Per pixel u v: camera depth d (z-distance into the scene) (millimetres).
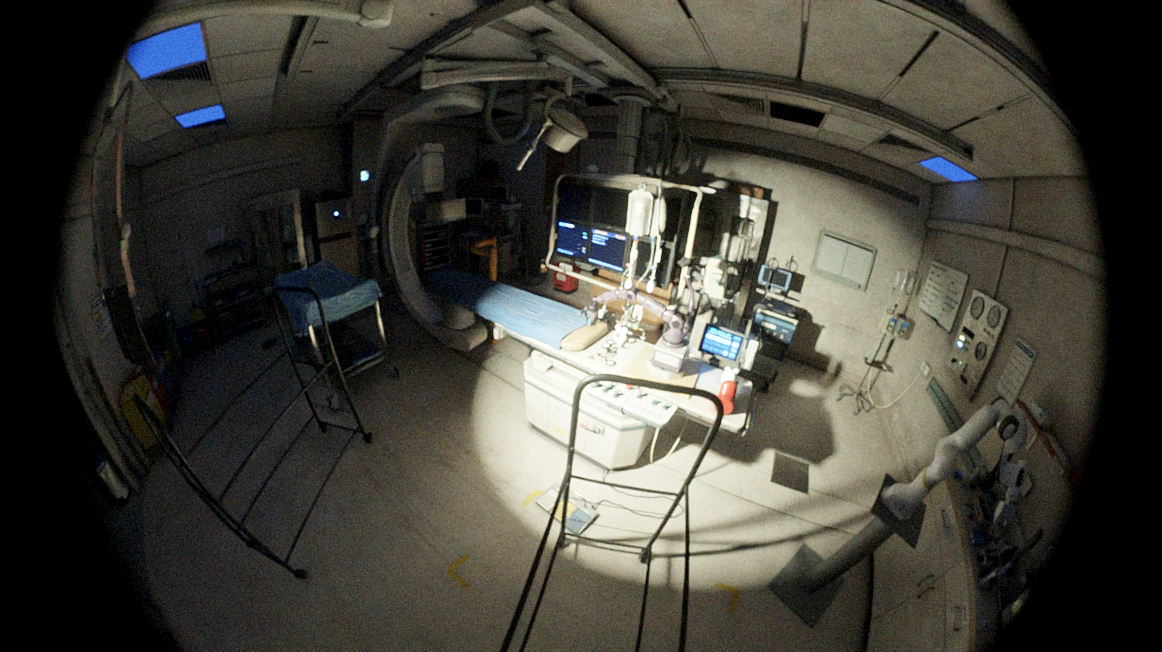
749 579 1166
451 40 1315
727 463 2050
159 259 1254
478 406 2462
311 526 1103
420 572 1121
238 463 1182
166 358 1168
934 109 682
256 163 2343
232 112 1190
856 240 2674
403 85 1847
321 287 2261
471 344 2822
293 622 502
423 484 1671
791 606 918
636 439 1810
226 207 2158
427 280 2722
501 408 2479
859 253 2641
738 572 1225
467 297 2351
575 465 2014
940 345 1545
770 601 998
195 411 1289
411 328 3527
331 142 3313
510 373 2947
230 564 519
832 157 2534
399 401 2347
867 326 2834
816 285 3154
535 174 5062
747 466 2007
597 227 2735
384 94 2435
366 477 1589
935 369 1551
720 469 1999
